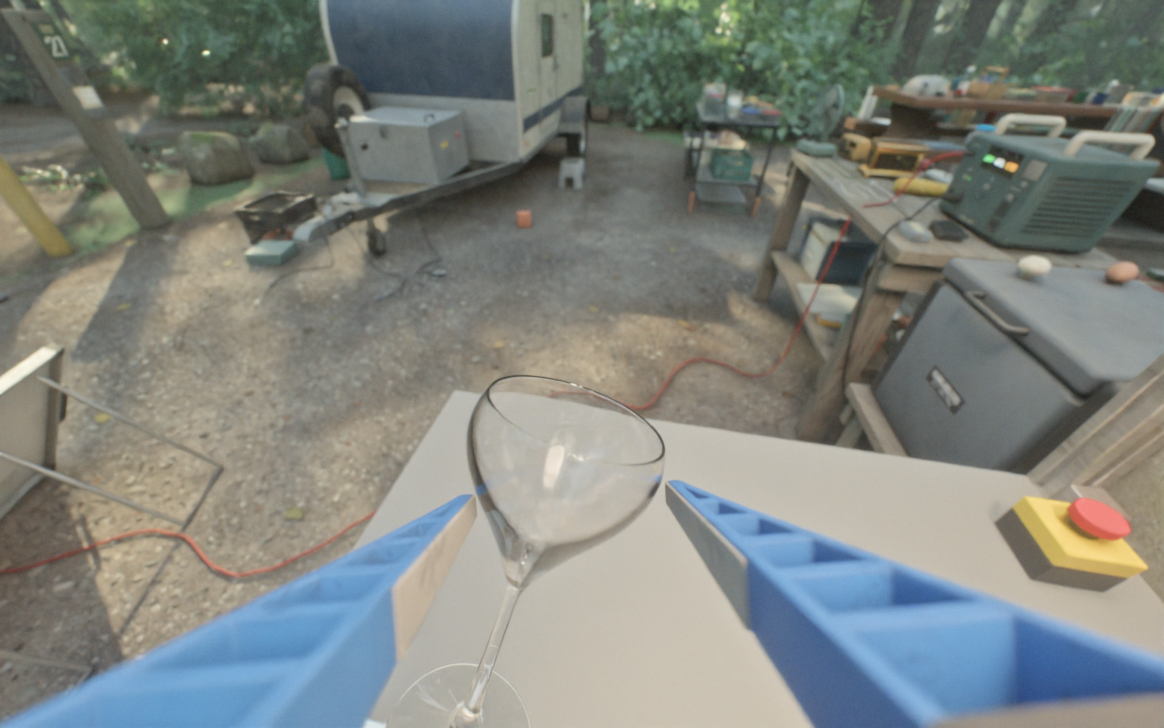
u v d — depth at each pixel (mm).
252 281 2491
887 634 53
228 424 1600
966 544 464
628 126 7206
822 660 54
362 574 79
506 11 2845
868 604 68
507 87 3074
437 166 2861
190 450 1370
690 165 4558
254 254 2613
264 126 4489
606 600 406
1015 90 3441
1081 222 1028
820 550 81
